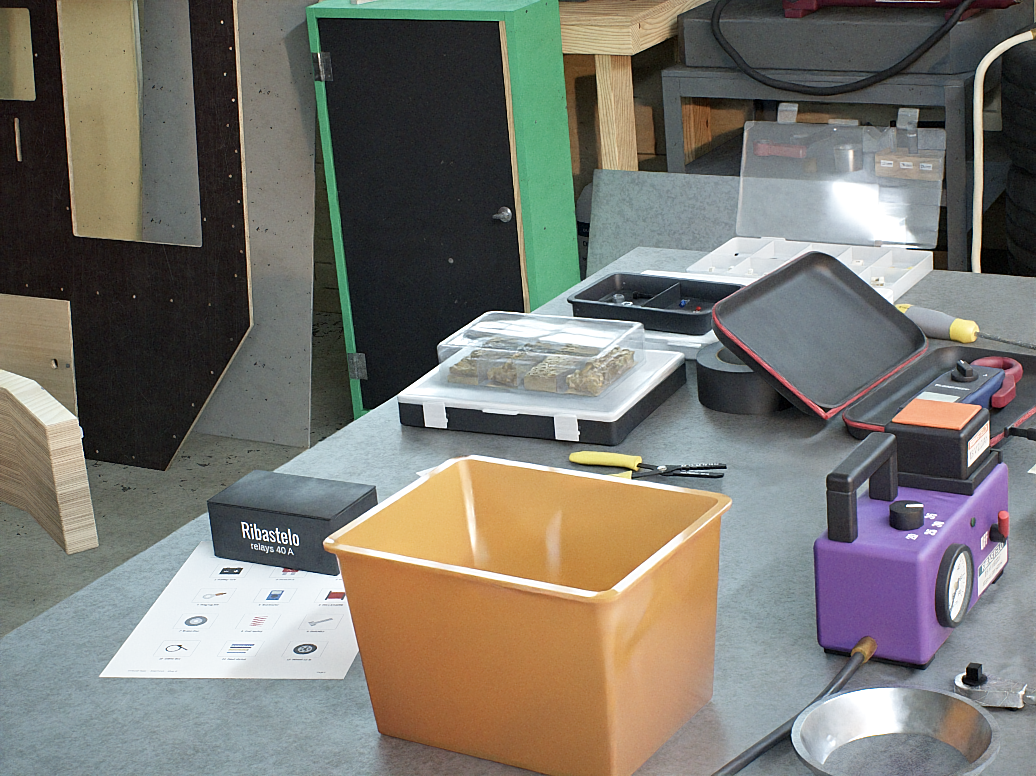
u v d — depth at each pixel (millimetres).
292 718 1752
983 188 4141
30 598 4153
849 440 2211
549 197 4431
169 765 1696
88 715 1787
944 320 2466
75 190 5067
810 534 2002
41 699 1821
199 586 2008
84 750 1731
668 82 4408
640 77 4997
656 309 2494
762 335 2305
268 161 4747
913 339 2403
